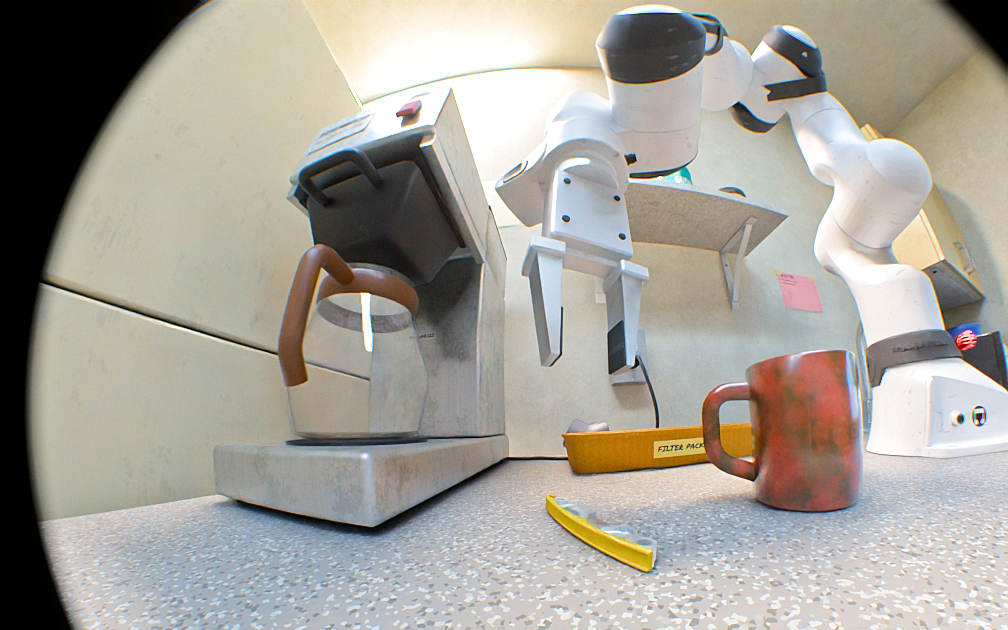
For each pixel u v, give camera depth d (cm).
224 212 11.6
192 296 10.7
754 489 15.9
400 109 14.0
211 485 13.4
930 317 14.6
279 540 8.7
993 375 30.2
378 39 39.4
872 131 40.9
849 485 10.6
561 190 16.8
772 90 21.2
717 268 64.4
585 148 17.1
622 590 8.2
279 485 11.1
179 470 9.9
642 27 8.9
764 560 8.4
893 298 17.8
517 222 62.8
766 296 64.7
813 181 72.8
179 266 8.5
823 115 18.1
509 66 70.3
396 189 17.3
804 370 12.1
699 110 16.1
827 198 72.4
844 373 11.0
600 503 19.7
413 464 16.4
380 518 12.1
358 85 57.0
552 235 16.0
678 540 11.9
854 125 15.8
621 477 29.4
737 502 16.2
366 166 14.2
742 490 18.8
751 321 63.6
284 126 14.0
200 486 12.1
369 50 42.6
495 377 44.1
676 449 33.8
